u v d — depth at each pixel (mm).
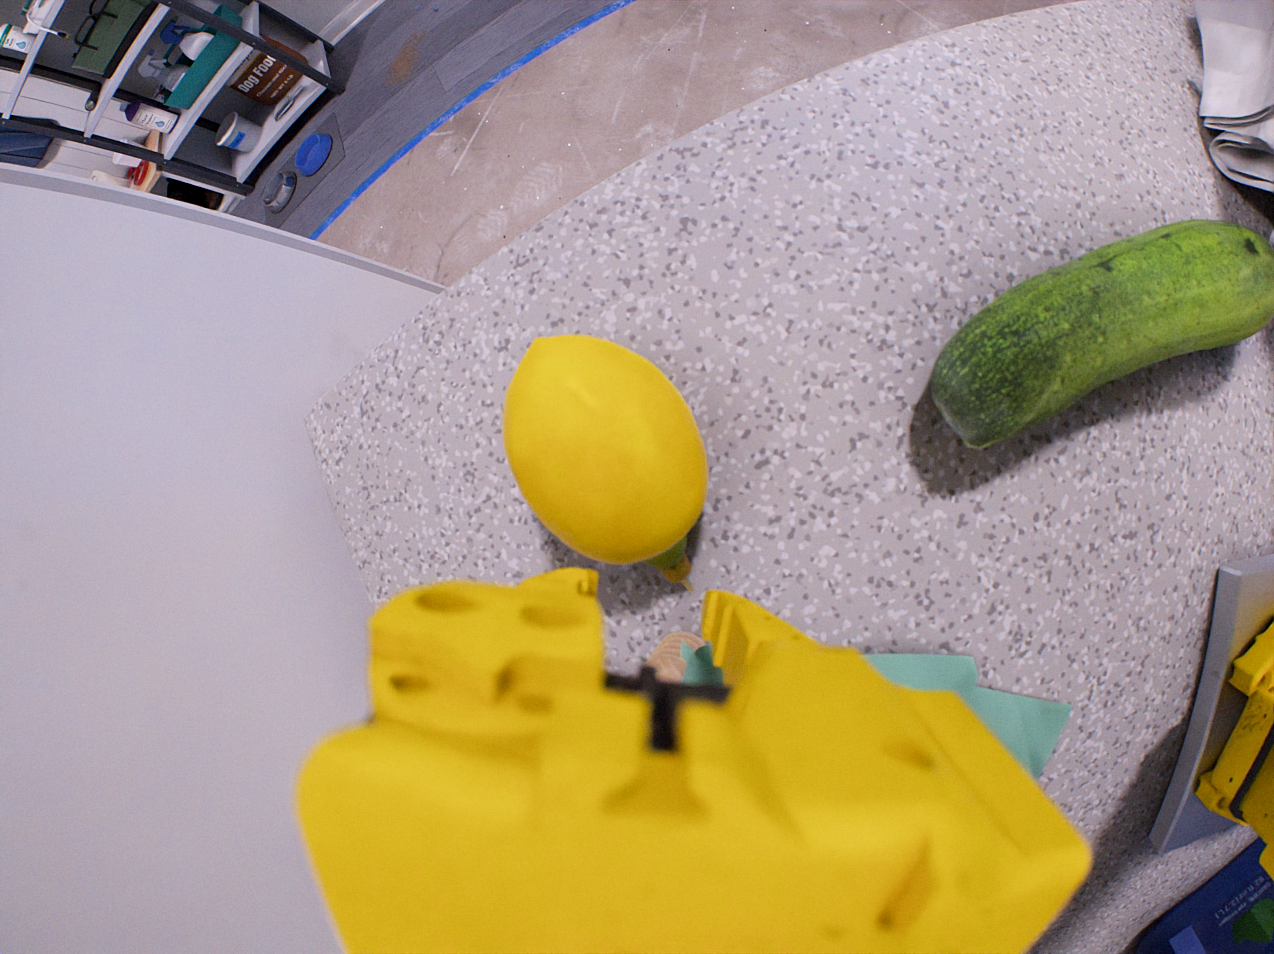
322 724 209
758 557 182
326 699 218
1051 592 149
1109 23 101
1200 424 121
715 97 1005
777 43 939
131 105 841
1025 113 130
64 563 120
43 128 569
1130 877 133
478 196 1205
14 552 99
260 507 229
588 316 192
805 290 168
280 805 166
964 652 161
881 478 167
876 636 171
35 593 104
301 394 284
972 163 142
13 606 92
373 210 1314
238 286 256
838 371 167
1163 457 130
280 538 234
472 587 55
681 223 178
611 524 141
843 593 174
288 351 284
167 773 128
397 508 227
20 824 60
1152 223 118
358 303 369
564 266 192
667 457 139
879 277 159
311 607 235
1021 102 130
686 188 176
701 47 994
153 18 584
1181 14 77
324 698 217
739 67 977
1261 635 99
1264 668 89
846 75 151
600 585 200
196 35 798
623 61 1055
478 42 1168
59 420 131
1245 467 113
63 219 134
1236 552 117
